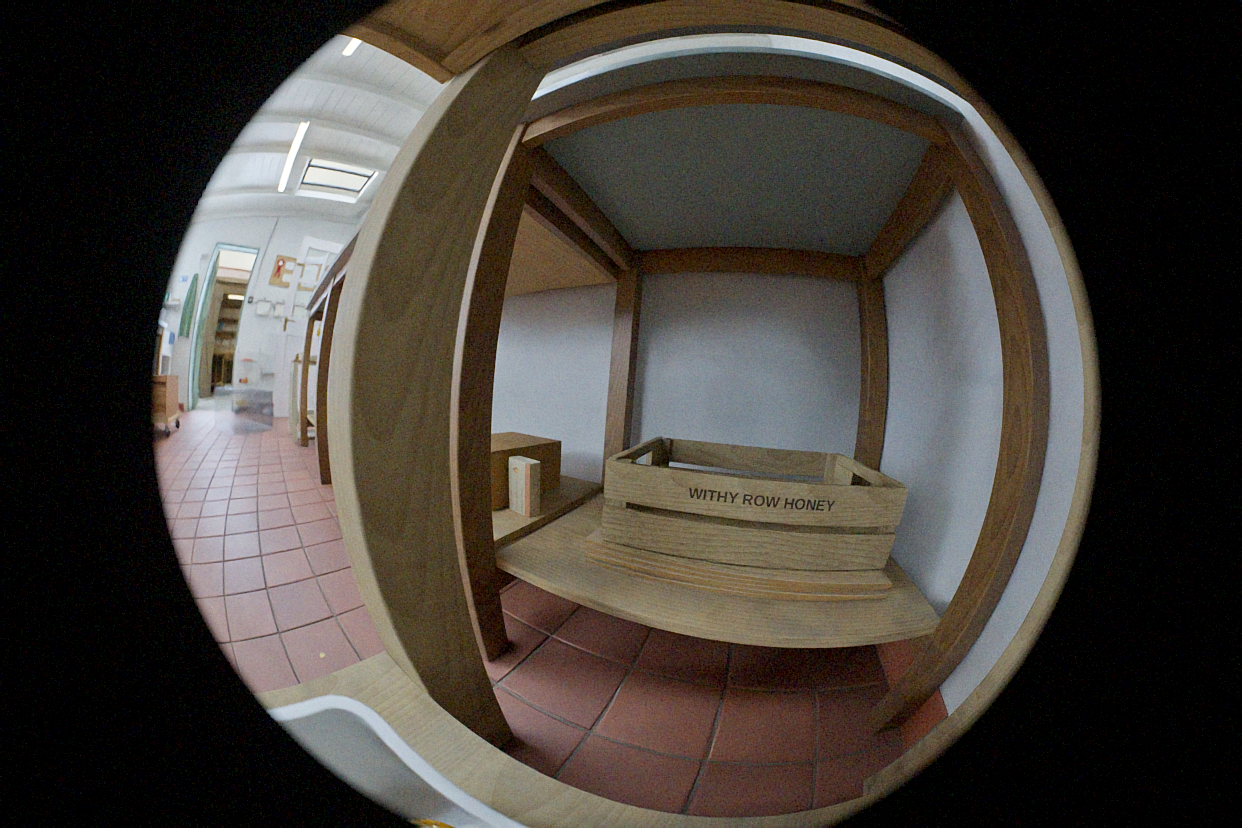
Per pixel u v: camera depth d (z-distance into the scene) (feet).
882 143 0.604
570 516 1.795
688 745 0.607
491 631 1.076
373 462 0.377
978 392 0.661
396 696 0.297
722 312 2.455
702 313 2.523
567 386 3.038
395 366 0.412
